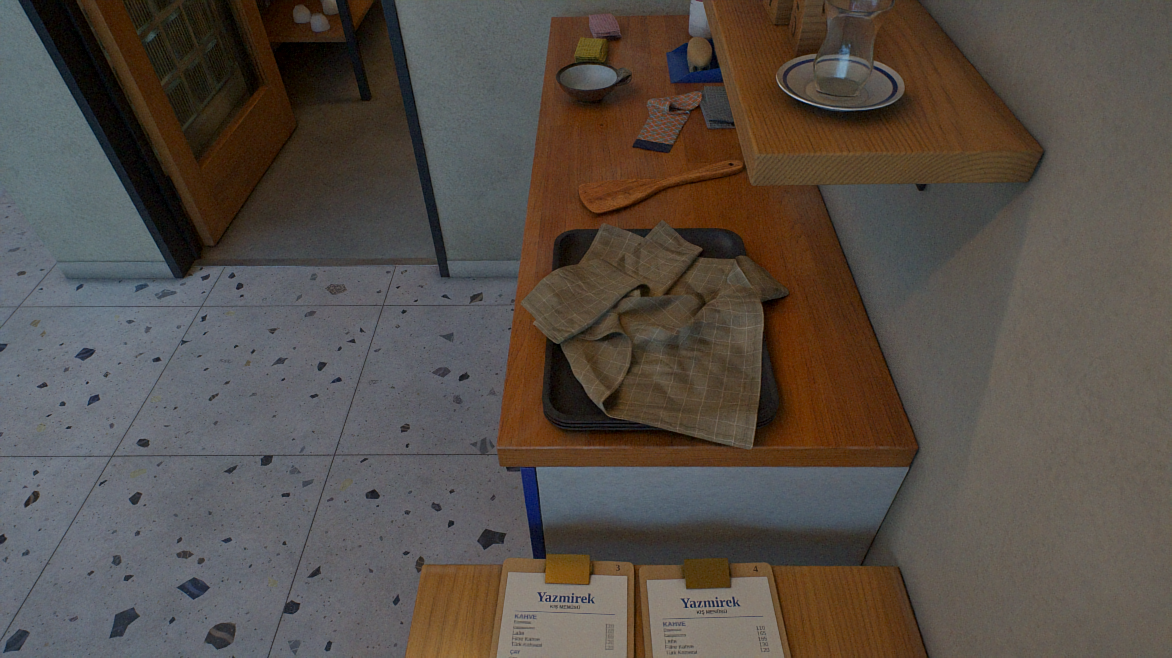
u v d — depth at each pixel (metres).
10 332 2.309
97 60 2.063
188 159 2.436
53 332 2.305
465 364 2.176
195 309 2.373
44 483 1.897
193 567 1.719
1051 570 0.597
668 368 0.907
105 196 2.265
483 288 2.426
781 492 0.905
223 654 1.572
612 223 1.161
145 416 2.052
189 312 2.363
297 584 1.683
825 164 0.609
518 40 1.903
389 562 1.718
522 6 1.842
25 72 1.986
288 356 2.212
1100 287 0.537
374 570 1.704
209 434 2.002
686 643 0.826
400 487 1.867
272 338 2.270
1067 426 0.575
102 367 2.192
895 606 0.861
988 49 0.691
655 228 1.088
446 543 1.750
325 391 2.108
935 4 0.801
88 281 2.484
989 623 0.694
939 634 0.797
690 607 0.856
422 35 1.897
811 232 1.134
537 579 0.884
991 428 0.686
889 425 0.860
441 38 1.902
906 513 0.879
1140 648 0.501
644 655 0.825
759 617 0.846
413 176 2.931
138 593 1.676
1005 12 0.663
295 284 2.456
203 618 1.630
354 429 2.005
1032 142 0.608
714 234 1.087
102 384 2.143
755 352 0.910
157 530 1.792
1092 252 0.545
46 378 2.164
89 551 1.755
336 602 1.650
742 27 0.791
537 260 1.096
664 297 0.963
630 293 0.977
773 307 1.012
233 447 1.969
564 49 1.641
